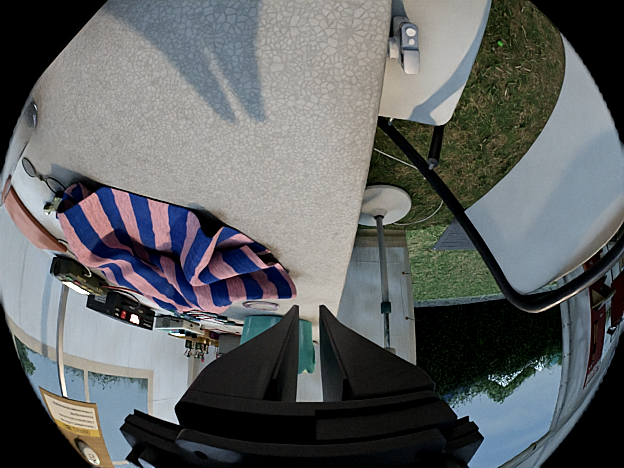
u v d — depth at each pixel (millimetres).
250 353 68
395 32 250
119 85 75
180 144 116
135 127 101
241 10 58
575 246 183
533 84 550
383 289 1178
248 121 107
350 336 83
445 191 377
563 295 191
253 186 150
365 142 117
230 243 216
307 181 145
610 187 96
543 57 399
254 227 195
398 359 63
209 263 213
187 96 90
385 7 56
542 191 222
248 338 523
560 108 140
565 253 202
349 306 1457
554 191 202
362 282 1523
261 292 251
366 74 84
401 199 1305
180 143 116
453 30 231
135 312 598
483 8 166
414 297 3213
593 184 131
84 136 96
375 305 1453
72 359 418
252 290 247
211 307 237
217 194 157
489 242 326
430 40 260
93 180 134
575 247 184
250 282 253
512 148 902
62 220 118
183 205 168
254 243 216
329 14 61
